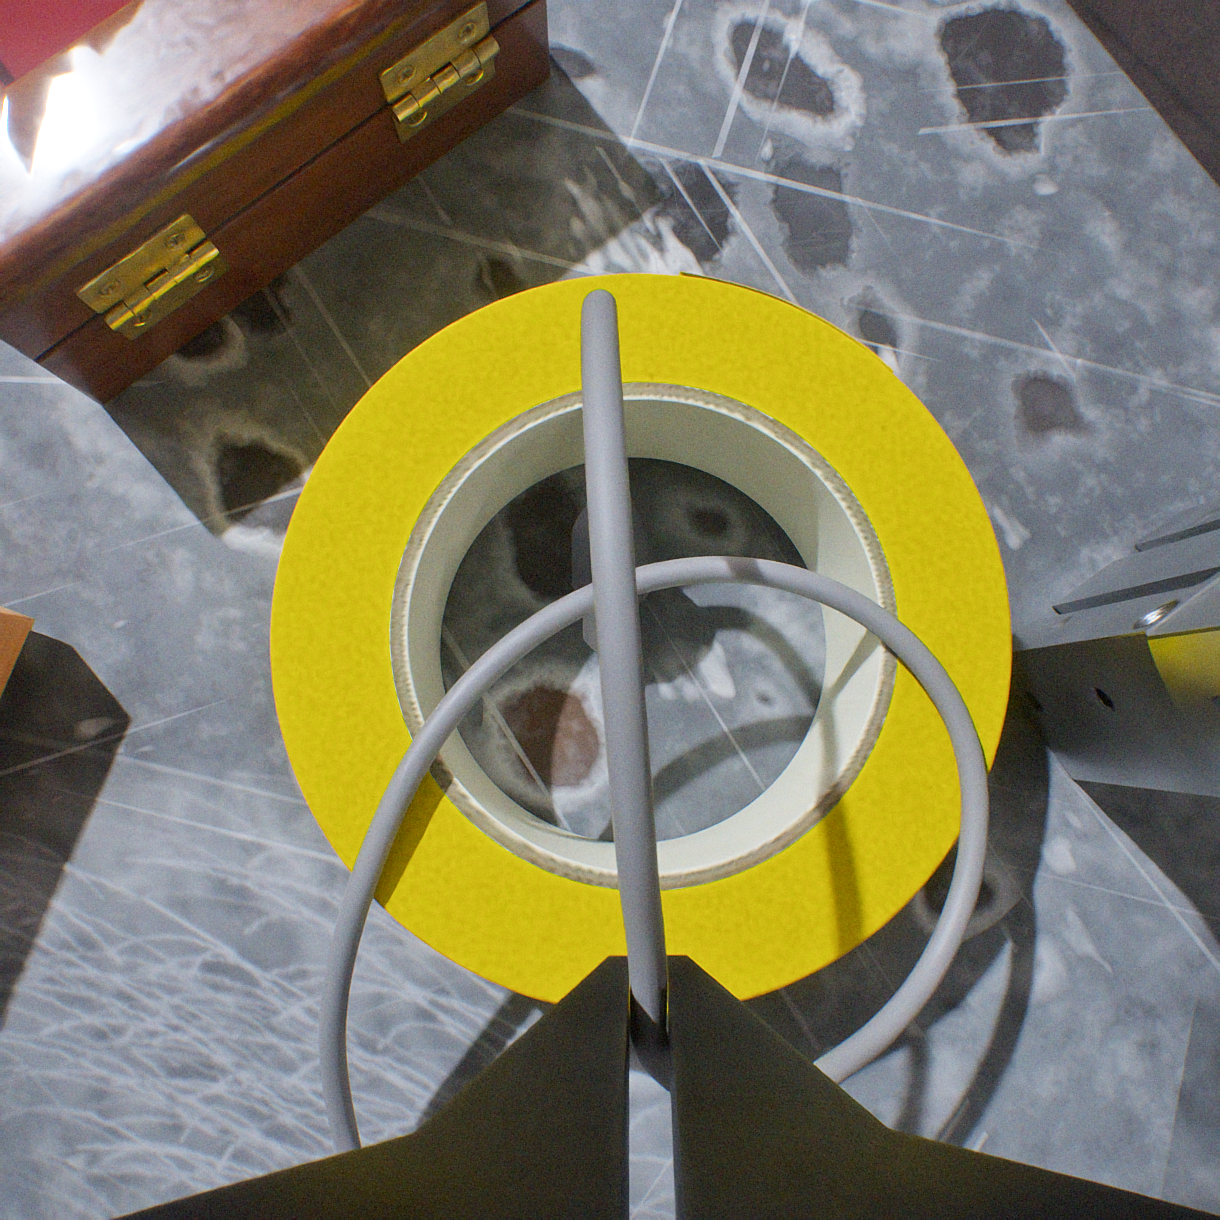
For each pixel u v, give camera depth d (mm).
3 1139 190
